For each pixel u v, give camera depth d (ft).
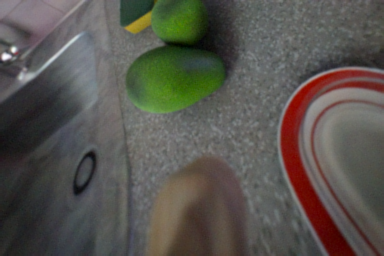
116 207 0.696
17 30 1.664
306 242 0.476
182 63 0.640
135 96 0.627
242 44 0.769
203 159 0.218
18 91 1.541
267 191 0.522
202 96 0.663
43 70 1.518
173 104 0.622
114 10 1.394
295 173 0.478
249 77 0.693
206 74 0.653
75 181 1.521
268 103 0.622
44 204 1.580
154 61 0.638
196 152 0.654
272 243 0.495
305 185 0.466
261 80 0.668
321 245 0.434
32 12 1.630
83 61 1.595
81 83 1.702
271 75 0.660
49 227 1.472
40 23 1.705
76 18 1.625
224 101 0.695
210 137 0.657
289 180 0.473
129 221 0.657
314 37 0.650
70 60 1.552
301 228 0.482
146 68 0.630
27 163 1.898
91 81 1.727
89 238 1.290
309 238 0.476
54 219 1.477
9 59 1.491
